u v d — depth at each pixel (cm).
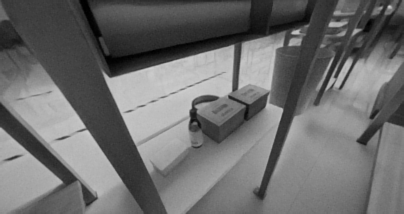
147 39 25.8
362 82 170.0
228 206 69.6
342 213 66.1
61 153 101.0
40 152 52.8
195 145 72.5
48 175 87.6
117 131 19.9
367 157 88.9
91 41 18.3
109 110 18.1
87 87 15.7
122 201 73.4
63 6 12.6
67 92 14.8
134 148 22.8
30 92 185.3
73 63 14.3
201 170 63.9
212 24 34.0
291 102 41.3
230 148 73.4
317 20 30.3
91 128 17.6
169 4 26.0
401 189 56.8
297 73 37.1
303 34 124.4
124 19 22.5
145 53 29.7
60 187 62.6
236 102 85.0
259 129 83.8
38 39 12.4
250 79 190.4
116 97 165.2
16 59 333.2
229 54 297.2
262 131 82.4
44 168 91.8
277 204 69.5
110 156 20.6
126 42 23.8
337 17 242.4
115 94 171.6
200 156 70.1
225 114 75.8
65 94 14.8
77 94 15.4
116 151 20.9
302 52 34.5
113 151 20.6
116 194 76.3
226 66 236.6
